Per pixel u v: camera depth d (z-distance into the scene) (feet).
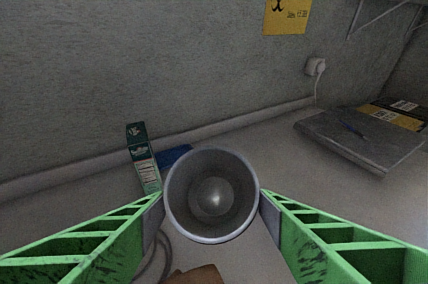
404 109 3.681
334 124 2.076
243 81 2.084
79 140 1.495
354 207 1.427
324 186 1.597
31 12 1.022
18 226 1.244
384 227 1.295
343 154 1.742
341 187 1.591
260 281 1.017
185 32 1.494
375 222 1.326
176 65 1.594
